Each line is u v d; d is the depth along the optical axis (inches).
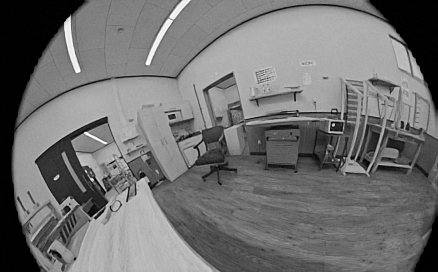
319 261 9.18
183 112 82.45
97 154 105.71
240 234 26.13
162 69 51.11
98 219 7.08
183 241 5.93
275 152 49.76
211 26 21.47
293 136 38.83
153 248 4.90
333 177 30.46
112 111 33.43
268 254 17.57
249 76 47.27
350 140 28.59
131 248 4.32
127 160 51.59
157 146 61.70
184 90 81.17
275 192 38.72
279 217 27.36
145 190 15.85
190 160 88.23
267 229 24.99
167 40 22.70
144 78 46.75
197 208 41.78
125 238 5.21
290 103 44.60
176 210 42.48
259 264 15.72
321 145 44.94
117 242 4.35
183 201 48.48
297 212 26.01
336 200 20.84
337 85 19.67
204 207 41.63
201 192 53.07
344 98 20.63
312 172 40.49
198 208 41.68
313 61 20.29
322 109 33.93
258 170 59.29
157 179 75.03
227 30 26.82
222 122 169.19
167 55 37.07
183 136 97.52
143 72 40.97
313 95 33.07
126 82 34.42
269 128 51.03
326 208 21.07
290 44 20.37
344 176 26.74
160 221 7.97
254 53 34.73
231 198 43.39
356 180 20.22
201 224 32.91
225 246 23.16
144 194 14.32
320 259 9.46
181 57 46.30
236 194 45.06
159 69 49.00
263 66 38.52
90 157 79.35
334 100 25.91
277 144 46.80
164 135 65.87
